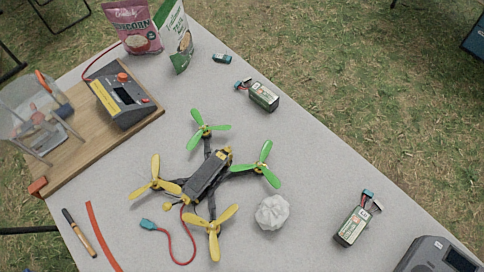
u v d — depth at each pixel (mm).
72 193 611
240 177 609
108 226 572
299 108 687
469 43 1652
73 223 567
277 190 591
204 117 690
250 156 632
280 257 527
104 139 657
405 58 1708
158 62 788
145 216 579
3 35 2091
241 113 689
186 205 586
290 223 557
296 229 550
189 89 734
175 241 552
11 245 1273
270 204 525
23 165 1490
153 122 691
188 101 716
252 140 651
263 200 540
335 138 642
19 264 1227
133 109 636
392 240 528
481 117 1477
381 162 1387
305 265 518
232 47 1826
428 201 1277
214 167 580
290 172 608
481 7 1939
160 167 631
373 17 1903
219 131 668
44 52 1934
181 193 599
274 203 522
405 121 1492
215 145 650
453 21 1863
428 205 1268
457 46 1744
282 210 518
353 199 572
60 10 2174
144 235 560
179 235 557
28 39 2028
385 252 518
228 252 537
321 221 555
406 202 562
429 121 1483
